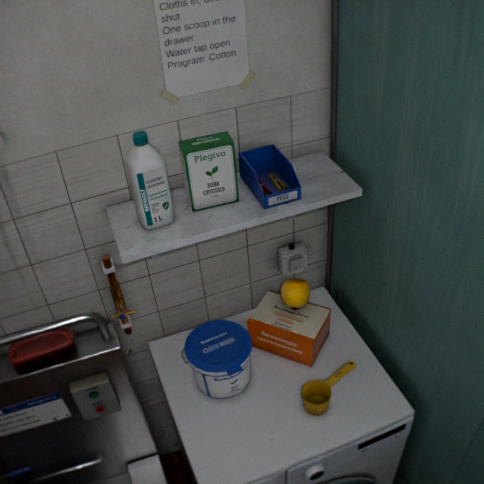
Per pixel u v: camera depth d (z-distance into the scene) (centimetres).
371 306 157.5
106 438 173.1
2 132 115.3
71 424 162.6
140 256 122.7
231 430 137.8
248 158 141.0
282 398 144.9
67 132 121.7
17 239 132.5
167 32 116.7
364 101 128.3
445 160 105.0
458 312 115.0
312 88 139.5
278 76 133.9
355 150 140.2
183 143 125.2
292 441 134.1
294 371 151.9
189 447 134.3
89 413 156.6
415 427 149.5
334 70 136.5
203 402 145.3
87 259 144.3
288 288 151.6
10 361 142.3
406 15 101.7
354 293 166.7
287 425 138.0
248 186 138.9
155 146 132.7
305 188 137.9
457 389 122.9
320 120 146.4
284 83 135.7
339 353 155.8
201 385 143.6
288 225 164.5
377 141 128.3
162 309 165.2
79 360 147.9
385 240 138.6
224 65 126.6
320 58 135.1
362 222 148.3
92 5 107.0
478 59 86.8
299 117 143.4
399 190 125.2
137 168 117.3
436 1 91.8
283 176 140.9
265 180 141.2
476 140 94.1
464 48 89.2
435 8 92.8
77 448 170.9
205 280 164.8
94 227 139.4
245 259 166.0
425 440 145.3
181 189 141.0
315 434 135.2
